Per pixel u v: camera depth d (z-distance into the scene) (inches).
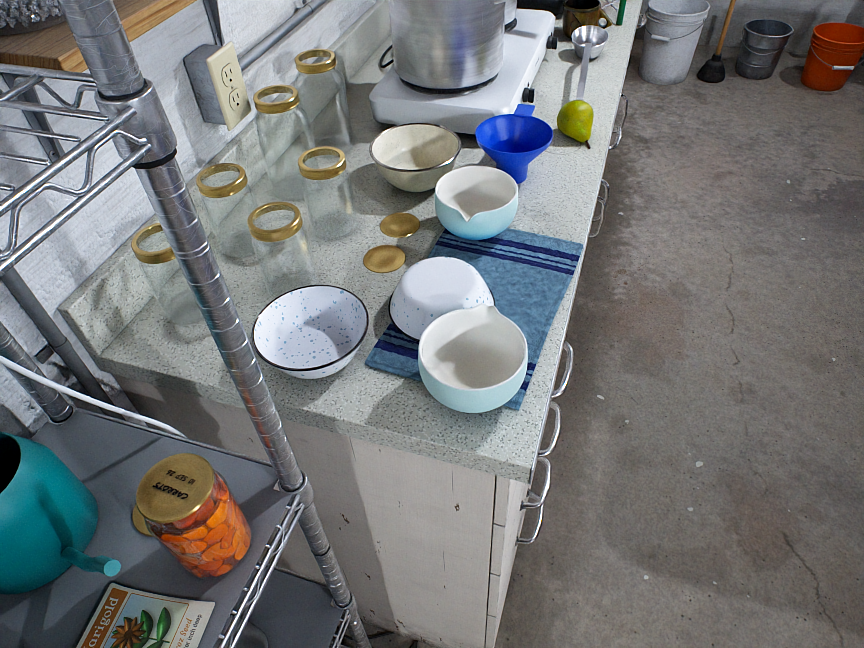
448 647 52.71
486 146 41.37
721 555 58.58
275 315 32.27
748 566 57.75
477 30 42.30
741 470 64.72
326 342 32.32
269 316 31.96
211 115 37.12
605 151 44.39
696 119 116.15
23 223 27.55
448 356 30.18
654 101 121.76
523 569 58.44
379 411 29.13
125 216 33.32
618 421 69.64
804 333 77.68
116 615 22.88
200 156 38.22
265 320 31.71
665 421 69.37
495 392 26.18
